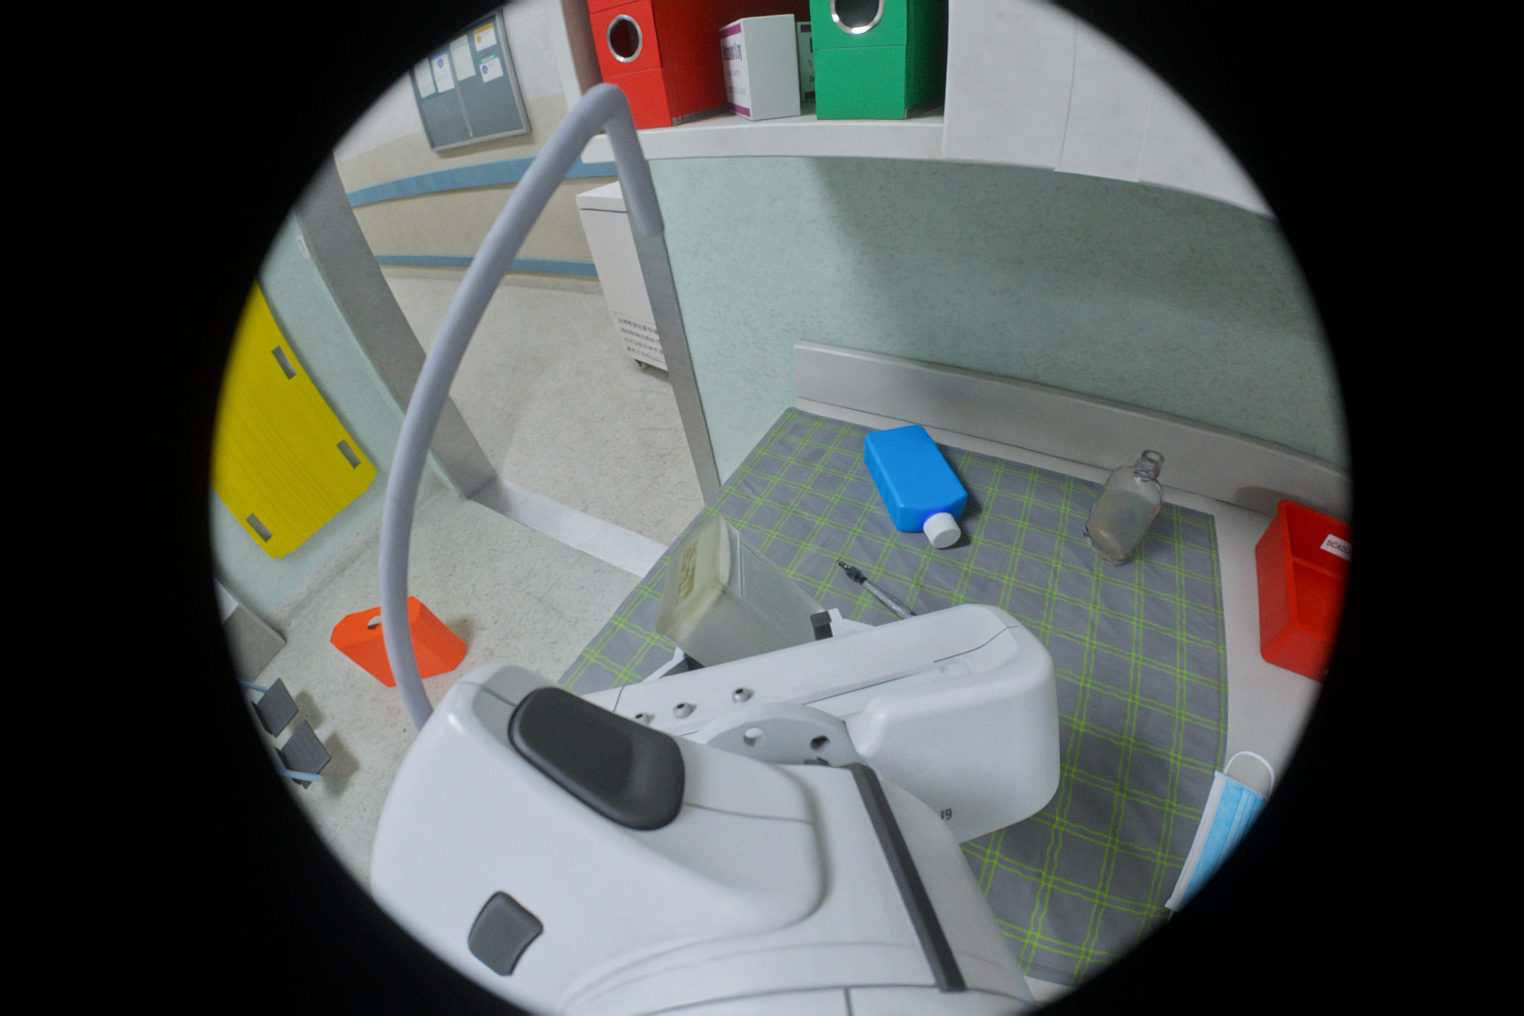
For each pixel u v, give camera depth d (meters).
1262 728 0.362
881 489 0.587
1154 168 0.174
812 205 0.578
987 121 0.194
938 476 0.555
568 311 3.379
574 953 0.066
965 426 0.661
